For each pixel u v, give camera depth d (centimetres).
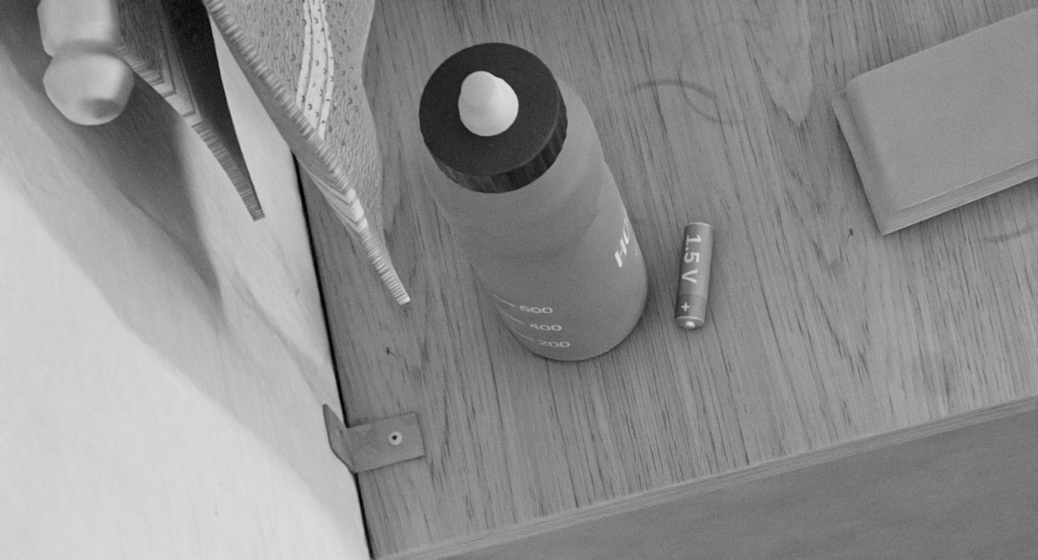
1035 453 125.0
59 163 76.9
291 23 83.3
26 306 69.9
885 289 112.5
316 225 116.3
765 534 127.9
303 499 100.9
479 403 113.1
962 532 136.8
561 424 112.4
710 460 111.3
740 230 113.9
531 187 96.0
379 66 118.1
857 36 115.8
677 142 115.4
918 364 111.4
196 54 83.3
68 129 79.0
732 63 116.1
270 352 101.5
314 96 86.0
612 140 115.8
